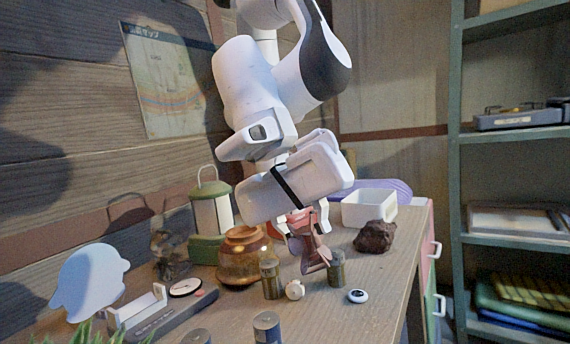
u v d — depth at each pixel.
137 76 0.740
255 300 0.534
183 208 0.856
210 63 0.946
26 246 0.569
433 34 1.623
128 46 0.725
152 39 0.778
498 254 1.712
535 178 1.564
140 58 0.748
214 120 0.955
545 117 1.182
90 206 0.654
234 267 0.554
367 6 1.740
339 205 1.001
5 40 0.556
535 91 1.494
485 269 1.667
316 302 0.508
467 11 1.544
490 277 1.609
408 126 1.768
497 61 1.531
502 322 1.417
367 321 0.454
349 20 1.799
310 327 0.454
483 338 1.485
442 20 1.595
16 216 0.560
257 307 0.515
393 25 1.698
